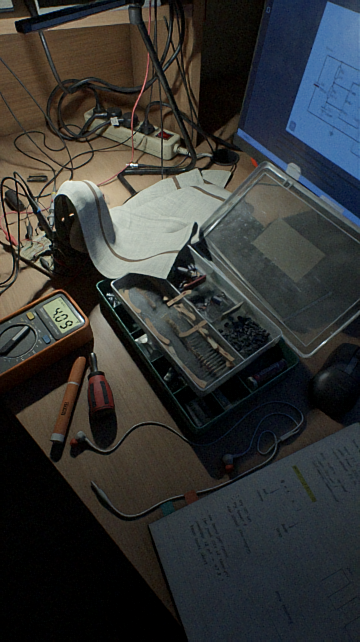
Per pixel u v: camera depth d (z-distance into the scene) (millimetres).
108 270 584
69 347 521
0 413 1244
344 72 482
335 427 478
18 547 1021
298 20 510
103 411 460
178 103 811
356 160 511
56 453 455
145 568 388
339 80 491
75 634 916
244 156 846
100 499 426
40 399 496
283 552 389
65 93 751
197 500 418
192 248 620
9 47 767
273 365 507
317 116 539
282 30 537
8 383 487
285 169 627
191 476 441
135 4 526
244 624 355
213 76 1081
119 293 551
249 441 467
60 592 964
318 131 546
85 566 998
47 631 919
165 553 388
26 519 1061
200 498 428
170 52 757
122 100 972
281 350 527
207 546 392
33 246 654
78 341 525
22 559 1005
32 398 497
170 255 563
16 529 1046
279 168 636
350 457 447
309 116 550
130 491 431
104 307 588
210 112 965
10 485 1114
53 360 517
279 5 527
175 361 465
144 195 711
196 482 438
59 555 1012
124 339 553
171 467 447
